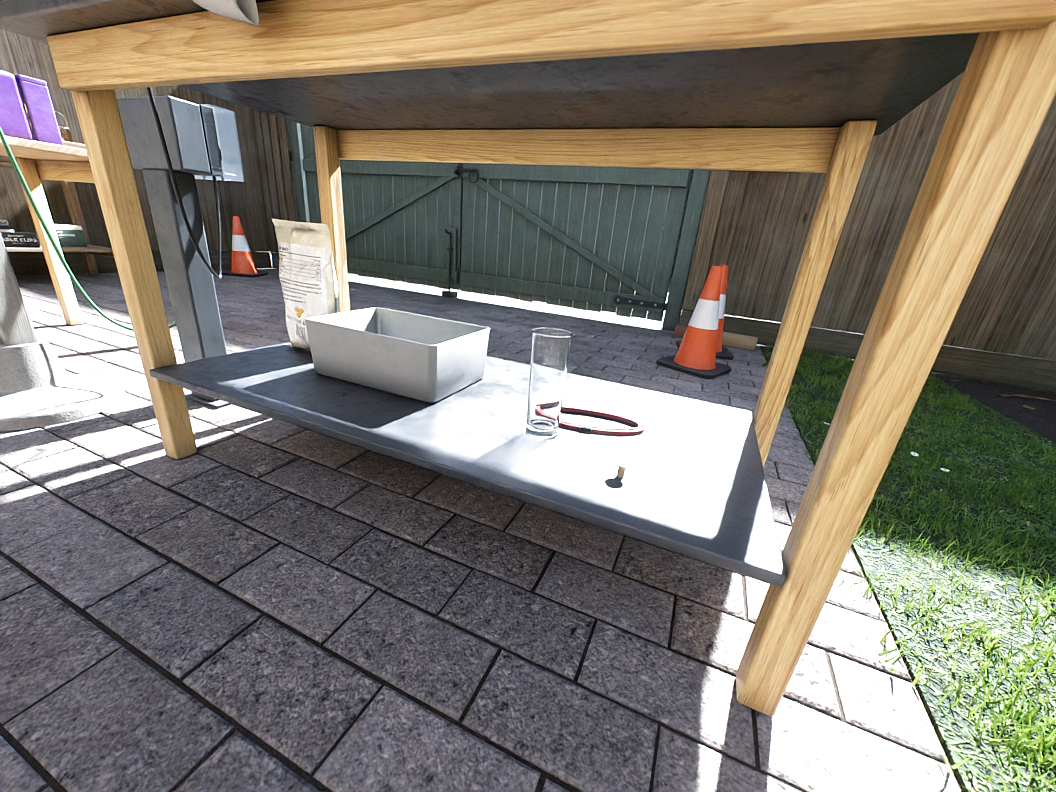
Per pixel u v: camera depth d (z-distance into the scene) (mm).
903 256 322
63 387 992
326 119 926
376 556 652
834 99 552
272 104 843
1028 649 585
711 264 2509
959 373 2202
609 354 2007
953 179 286
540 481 527
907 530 841
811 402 1565
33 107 1186
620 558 696
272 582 587
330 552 651
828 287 2311
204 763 391
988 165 278
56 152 1177
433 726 435
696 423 754
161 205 941
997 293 2050
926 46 404
